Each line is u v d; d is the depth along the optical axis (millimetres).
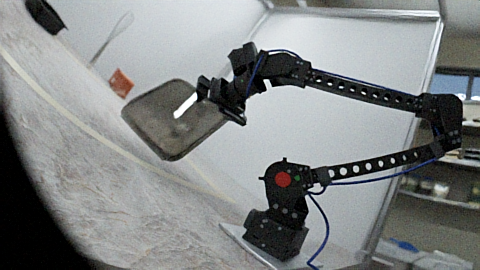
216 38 1194
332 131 840
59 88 220
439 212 1651
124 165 239
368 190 648
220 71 1204
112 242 75
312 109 934
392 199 601
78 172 116
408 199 1818
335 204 629
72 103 234
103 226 83
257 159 804
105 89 514
